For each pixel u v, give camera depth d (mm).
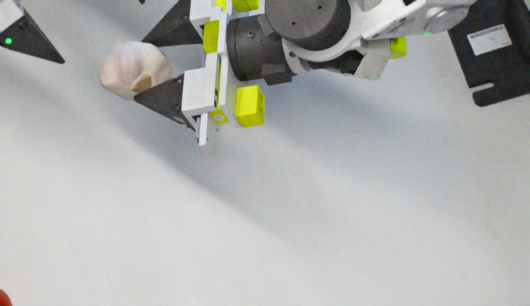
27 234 1368
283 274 1354
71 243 1365
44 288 1350
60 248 1363
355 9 1116
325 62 1167
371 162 1393
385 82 1422
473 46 1423
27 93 1418
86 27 1443
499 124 1406
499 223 1371
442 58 1430
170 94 1192
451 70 1426
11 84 1421
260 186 1384
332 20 1072
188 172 1389
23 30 1183
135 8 1450
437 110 1411
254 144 1399
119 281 1352
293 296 1347
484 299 1346
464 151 1396
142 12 1448
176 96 1185
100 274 1355
